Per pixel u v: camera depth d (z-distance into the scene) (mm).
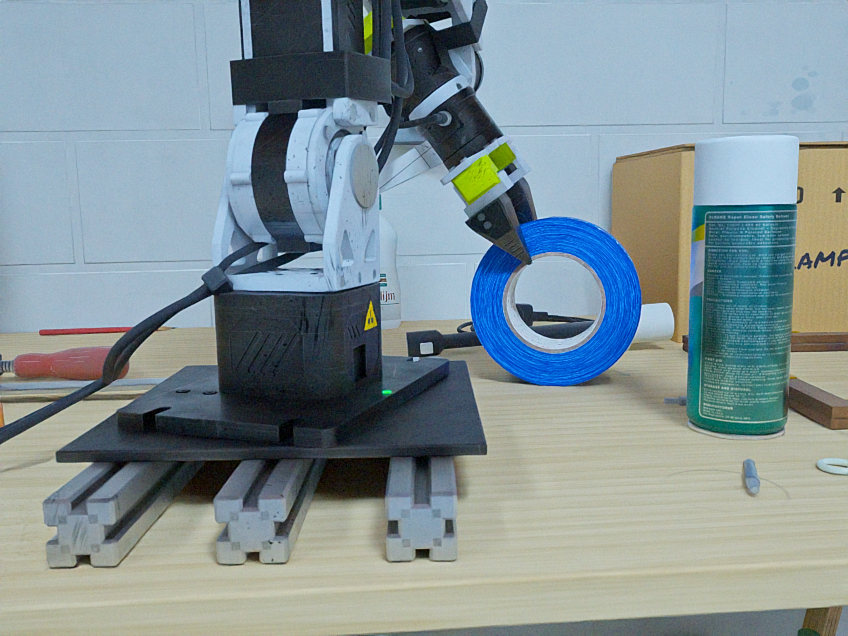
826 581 327
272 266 470
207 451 373
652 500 396
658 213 876
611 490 411
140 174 997
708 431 503
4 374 741
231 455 373
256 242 464
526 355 651
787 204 475
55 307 1011
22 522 384
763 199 470
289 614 311
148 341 915
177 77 985
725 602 325
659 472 437
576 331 786
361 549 346
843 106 1058
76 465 469
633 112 1036
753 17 1032
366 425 406
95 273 1009
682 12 1024
